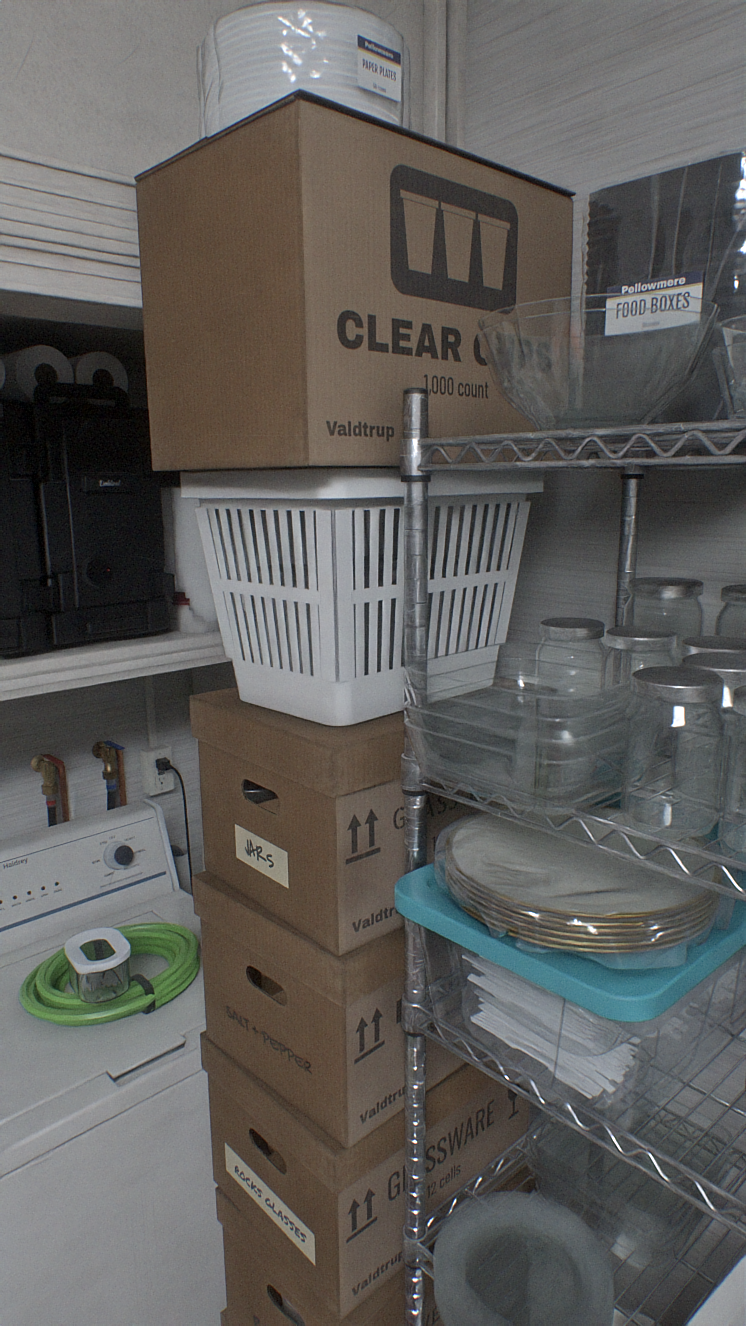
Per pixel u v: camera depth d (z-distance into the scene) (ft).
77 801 6.850
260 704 3.626
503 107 4.289
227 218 2.839
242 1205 4.155
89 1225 4.303
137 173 3.493
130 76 3.416
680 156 3.681
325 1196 3.561
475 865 2.824
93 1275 4.364
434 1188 3.927
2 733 6.364
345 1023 3.329
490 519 3.625
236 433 2.983
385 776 3.270
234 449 3.005
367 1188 3.613
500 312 3.260
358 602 3.190
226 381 2.984
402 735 3.296
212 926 3.949
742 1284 3.128
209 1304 4.934
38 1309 4.176
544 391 3.513
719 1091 4.214
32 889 5.751
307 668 3.328
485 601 3.747
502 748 3.215
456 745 3.279
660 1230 4.602
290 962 3.496
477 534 3.588
